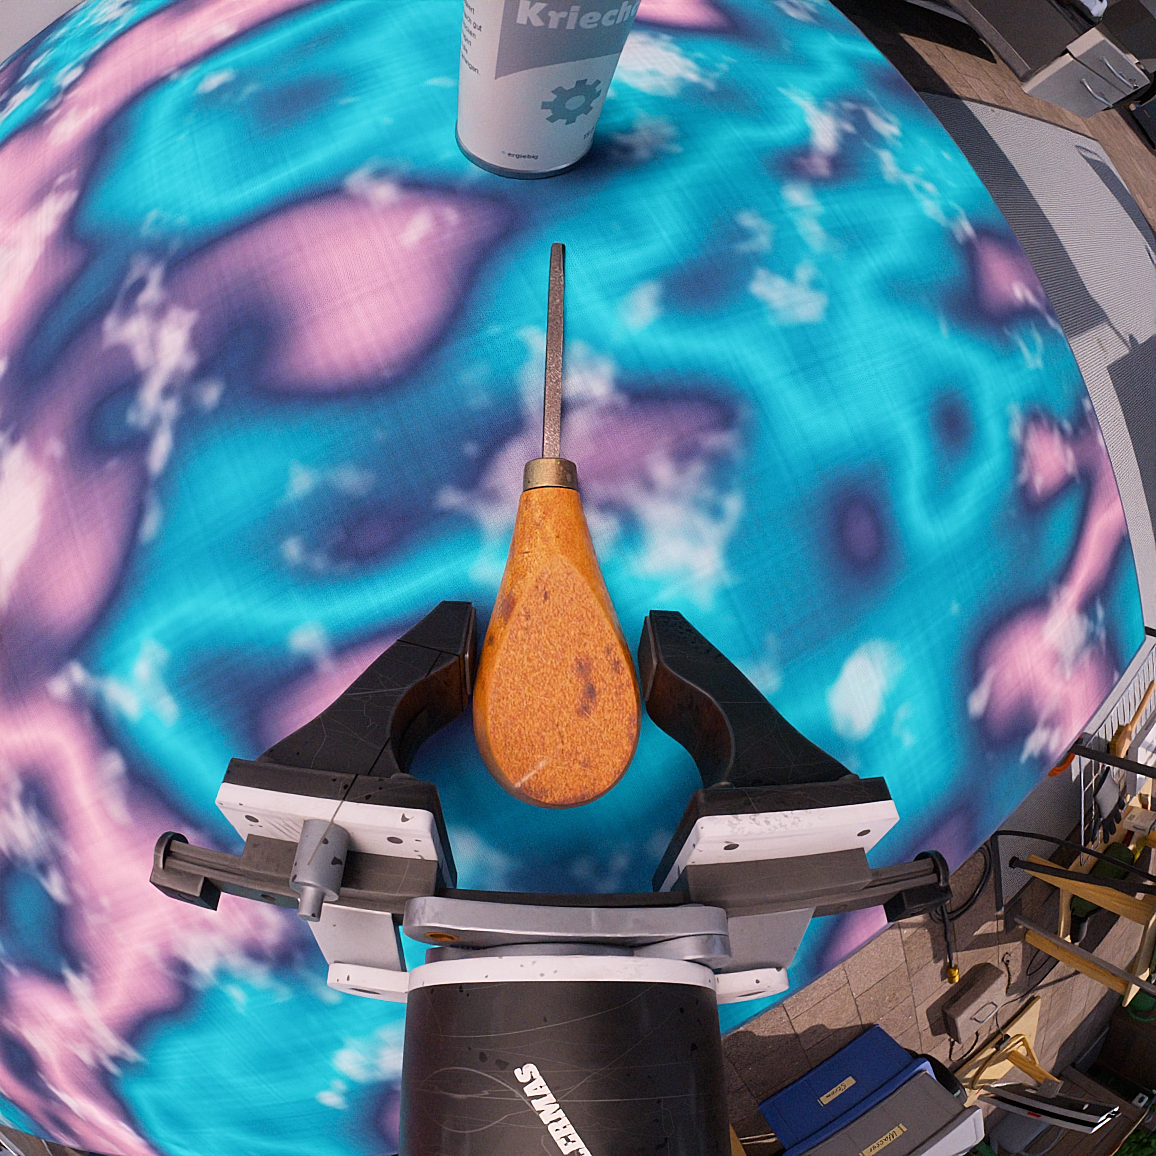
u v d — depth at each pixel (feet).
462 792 0.577
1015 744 0.726
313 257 0.542
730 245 0.631
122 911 0.494
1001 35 1.430
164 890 0.295
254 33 0.499
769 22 0.658
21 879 0.456
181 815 0.518
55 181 0.446
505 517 0.585
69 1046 0.441
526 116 0.469
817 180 0.659
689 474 0.619
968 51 3.930
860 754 0.664
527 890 0.590
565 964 0.235
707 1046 0.226
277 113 0.521
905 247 0.686
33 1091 0.386
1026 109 4.093
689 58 0.626
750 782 0.377
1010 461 0.719
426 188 0.563
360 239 0.552
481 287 0.578
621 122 0.606
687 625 0.515
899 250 0.683
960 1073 3.681
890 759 0.674
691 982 0.249
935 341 0.691
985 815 0.717
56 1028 0.439
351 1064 0.546
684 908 0.281
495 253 0.580
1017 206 3.782
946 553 0.689
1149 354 4.301
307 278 0.542
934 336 0.691
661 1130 0.174
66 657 0.490
